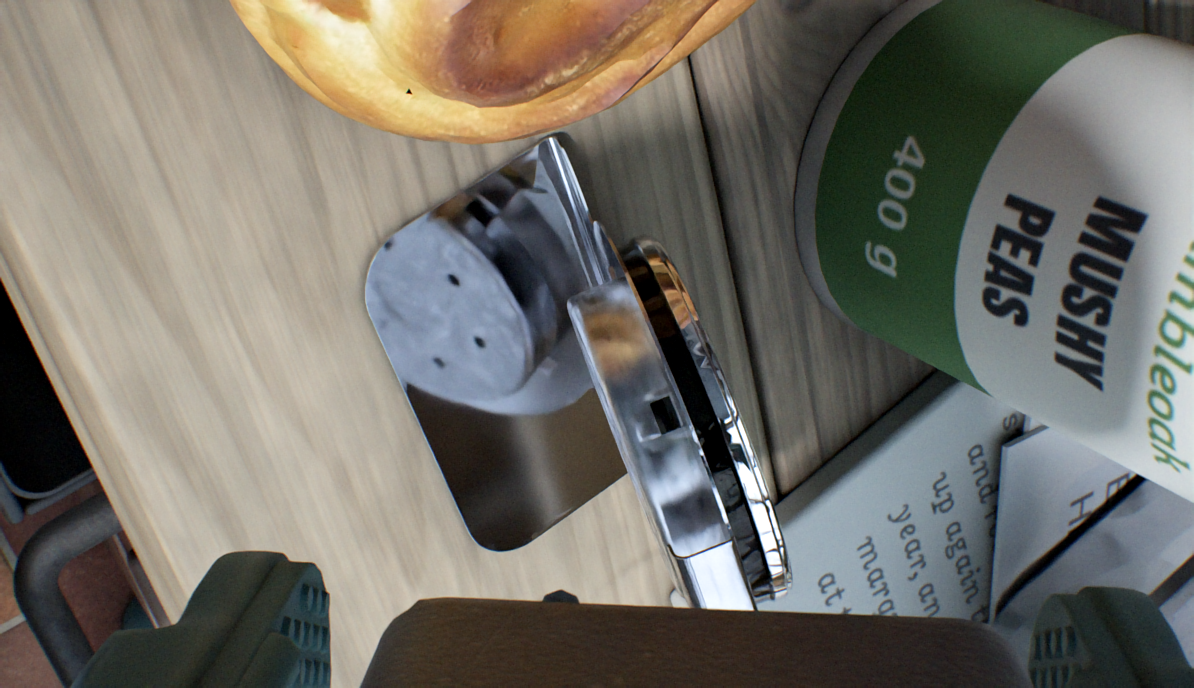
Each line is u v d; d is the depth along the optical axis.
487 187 0.277
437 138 0.240
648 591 0.338
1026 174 0.278
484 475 0.300
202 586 0.165
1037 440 0.372
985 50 0.298
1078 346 0.270
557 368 0.300
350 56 0.225
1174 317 0.253
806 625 0.081
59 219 0.239
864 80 0.310
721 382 0.240
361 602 0.297
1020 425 0.376
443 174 0.274
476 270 0.282
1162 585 0.350
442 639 0.079
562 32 0.231
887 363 0.355
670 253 0.308
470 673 0.075
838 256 0.316
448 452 0.293
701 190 0.307
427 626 0.080
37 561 0.403
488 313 0.287
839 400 0.350
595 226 0.270
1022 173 0.278
